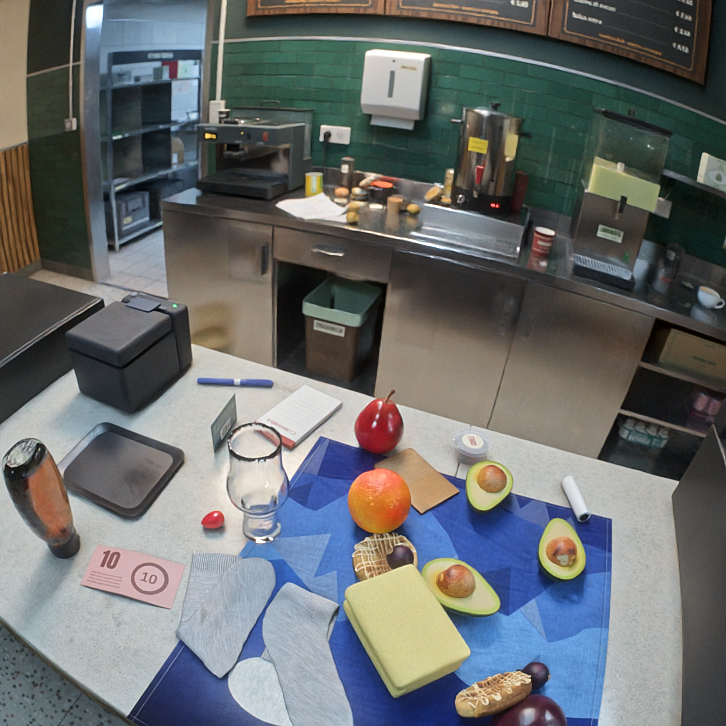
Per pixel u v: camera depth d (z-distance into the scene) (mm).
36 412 752
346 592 493
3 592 461
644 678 443
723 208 1725
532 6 1587
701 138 1617
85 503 612
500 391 1950
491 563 602
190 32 4115
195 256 2144
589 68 1675
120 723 1037
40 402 776
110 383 752
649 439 1970
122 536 579
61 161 2901
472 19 1713
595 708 418
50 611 461
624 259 1679
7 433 697
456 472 747
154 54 3331
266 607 525
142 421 771
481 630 517
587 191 1619
